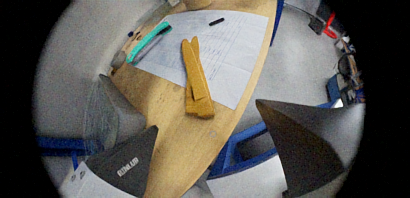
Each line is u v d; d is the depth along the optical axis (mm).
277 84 818
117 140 100
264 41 100
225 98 107
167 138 124
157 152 126
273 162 135
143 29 246
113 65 210
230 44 117
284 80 790
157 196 112
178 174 109
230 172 171
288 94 756
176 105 128
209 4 156
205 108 98
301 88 694
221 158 295
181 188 103
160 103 139
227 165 257
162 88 143
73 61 136
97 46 203
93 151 107
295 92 723
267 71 878
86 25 105
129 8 202
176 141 119
